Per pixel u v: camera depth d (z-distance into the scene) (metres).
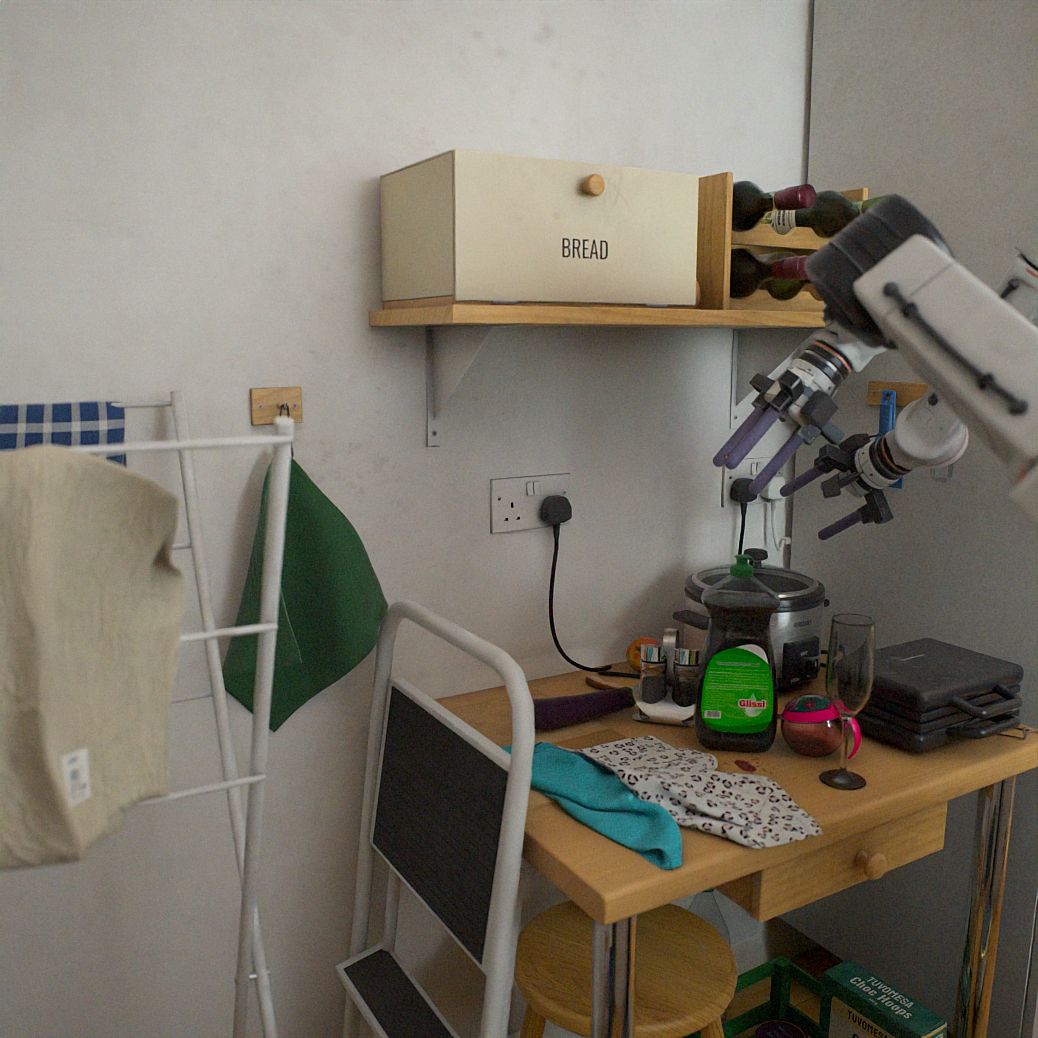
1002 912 1.546
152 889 1.378
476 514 1.548
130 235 1.235
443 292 1.229
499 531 1.564
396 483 1.471
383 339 1.426
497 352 1.523
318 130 1.333
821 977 2.038
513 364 1.540
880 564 1.700
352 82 1.346
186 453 1.240
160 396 1.284
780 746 1.374
